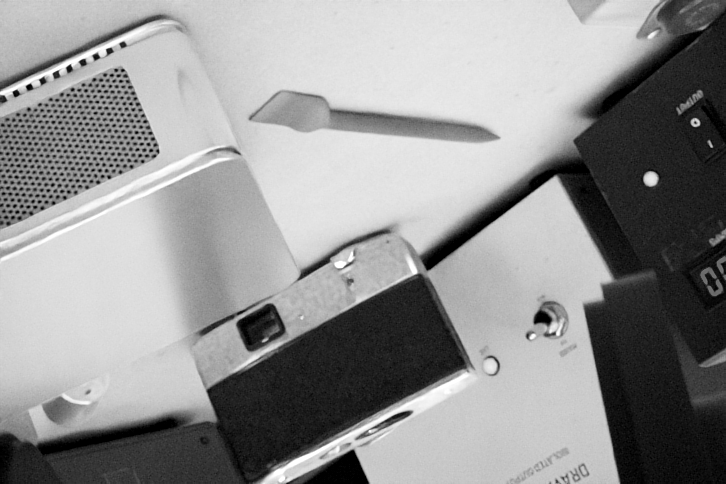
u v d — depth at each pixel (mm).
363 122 461
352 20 401
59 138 338
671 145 532
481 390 634
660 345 108
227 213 366
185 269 391
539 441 613
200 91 340
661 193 537
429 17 422
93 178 333
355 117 457
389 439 674
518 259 617
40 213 330
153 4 343
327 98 443
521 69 497
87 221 329
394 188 553
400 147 514
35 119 340
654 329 109
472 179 588
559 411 605
